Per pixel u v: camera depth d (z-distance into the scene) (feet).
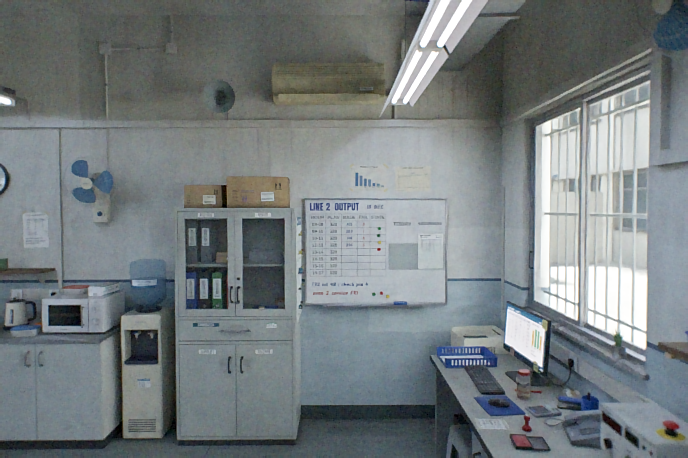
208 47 12.706
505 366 10.060
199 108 12.756
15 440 11.434
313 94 12.084
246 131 12.778
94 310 11.431
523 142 11.334
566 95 9.190
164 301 12.918
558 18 9.519
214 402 11.513
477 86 12.750
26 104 12.746
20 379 11.222
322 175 12.818
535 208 11.168
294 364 11.487
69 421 11.256
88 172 12.805
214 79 12.733
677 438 4.244
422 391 13.006
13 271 12.254
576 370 8.645
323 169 12.813
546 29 10.068
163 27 12.688
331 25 12.693
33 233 12.848
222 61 12.718
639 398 6.874
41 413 11.248
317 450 11.329
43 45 12.698
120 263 12.883
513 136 11.982
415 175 12.813
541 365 8.521
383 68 12.126
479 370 9.602
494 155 12.808
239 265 11.410
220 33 12.695
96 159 12.020
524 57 11.262
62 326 11.529
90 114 12.757
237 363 11.484
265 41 12.704
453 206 12.849
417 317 12.942
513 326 9.731
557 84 9.566
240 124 12.641
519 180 11.591
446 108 12.767
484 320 12.948
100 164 12.799
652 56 6.479
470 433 9.056
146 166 12.803
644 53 6.723
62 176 12.807
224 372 11.490
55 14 12.621
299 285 12.176
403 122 12.646
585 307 9.089
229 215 11.372
